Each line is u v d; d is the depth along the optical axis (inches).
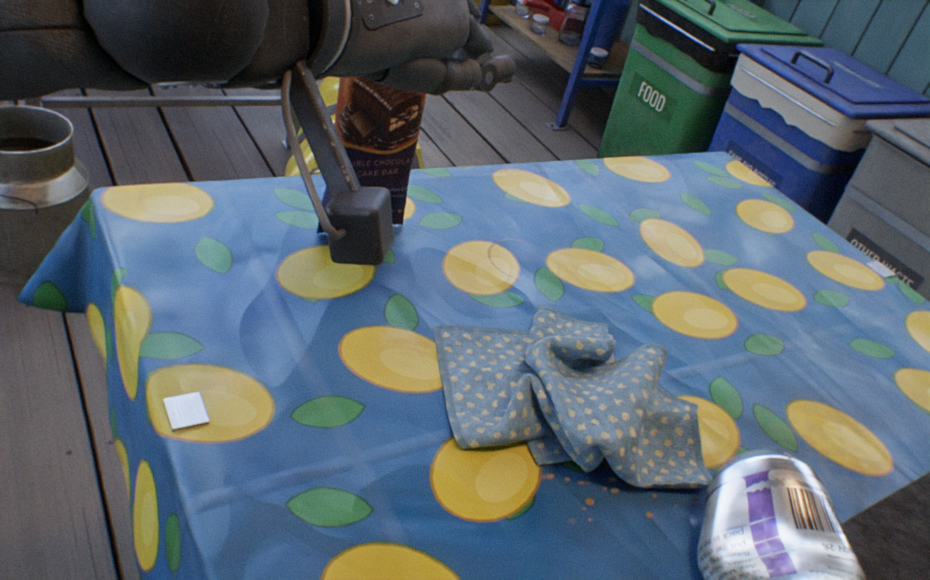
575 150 104.19
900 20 87.88
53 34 10.19
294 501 16.21
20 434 49.47
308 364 19.48
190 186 24.46
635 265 27.06
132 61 10.31
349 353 20.14
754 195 34.22
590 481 18.57
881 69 90.45
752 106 79.06
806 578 14.54
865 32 91.97
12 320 56.92
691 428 19.72
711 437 20.88
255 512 15.78
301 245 23.40
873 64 91.18
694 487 18.82
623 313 24.56
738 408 22.14
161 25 9.87
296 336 20.18
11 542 43.80
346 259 12.10
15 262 58.73
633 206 30.65
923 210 65.78
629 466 18.13
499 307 23.25
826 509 16.44
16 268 59.07
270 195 25.16
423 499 17.01
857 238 71.38
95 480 48.13
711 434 20.98
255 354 19.32
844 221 72.27
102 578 43.39
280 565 14.99
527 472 18.33
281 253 22.85
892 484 21.10
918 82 87.08
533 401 19.16
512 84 117.85
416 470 17.61
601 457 18.11
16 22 10.01
